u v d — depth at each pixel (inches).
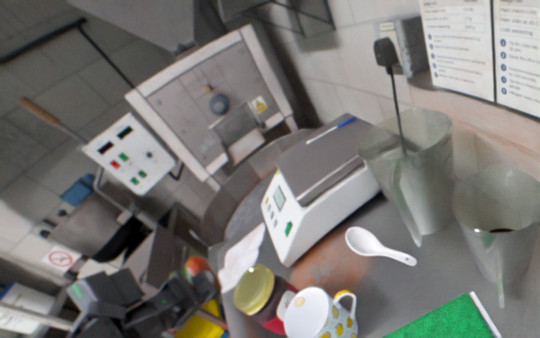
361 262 16.67
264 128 32.73
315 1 14.69
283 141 33.30
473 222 14.80
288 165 16.30
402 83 17.74
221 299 23.27
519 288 15.67
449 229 17.99
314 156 16.51
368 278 16.04
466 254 16.91
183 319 8.91
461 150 19.61
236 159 28.60
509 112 13.64
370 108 24.82
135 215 19.58
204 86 19.05
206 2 14.82
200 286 9.61
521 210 14.83
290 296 11.90
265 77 26.96
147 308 6.25
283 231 15.57
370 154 13.89
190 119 20.05
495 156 17.45
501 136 15.57
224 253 17.48
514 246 11.89
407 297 15.35
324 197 15.56
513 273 14.68
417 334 13.82
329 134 18.24
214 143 25.86
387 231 18.01
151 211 28.89
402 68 13.74
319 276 16.09
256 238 18.16
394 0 10.98
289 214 15.59
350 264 16.59
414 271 16.28
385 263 16.61
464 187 12.81
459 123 17.26
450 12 9.39
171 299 7.89
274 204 17.09
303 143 18.00
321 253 17.11
